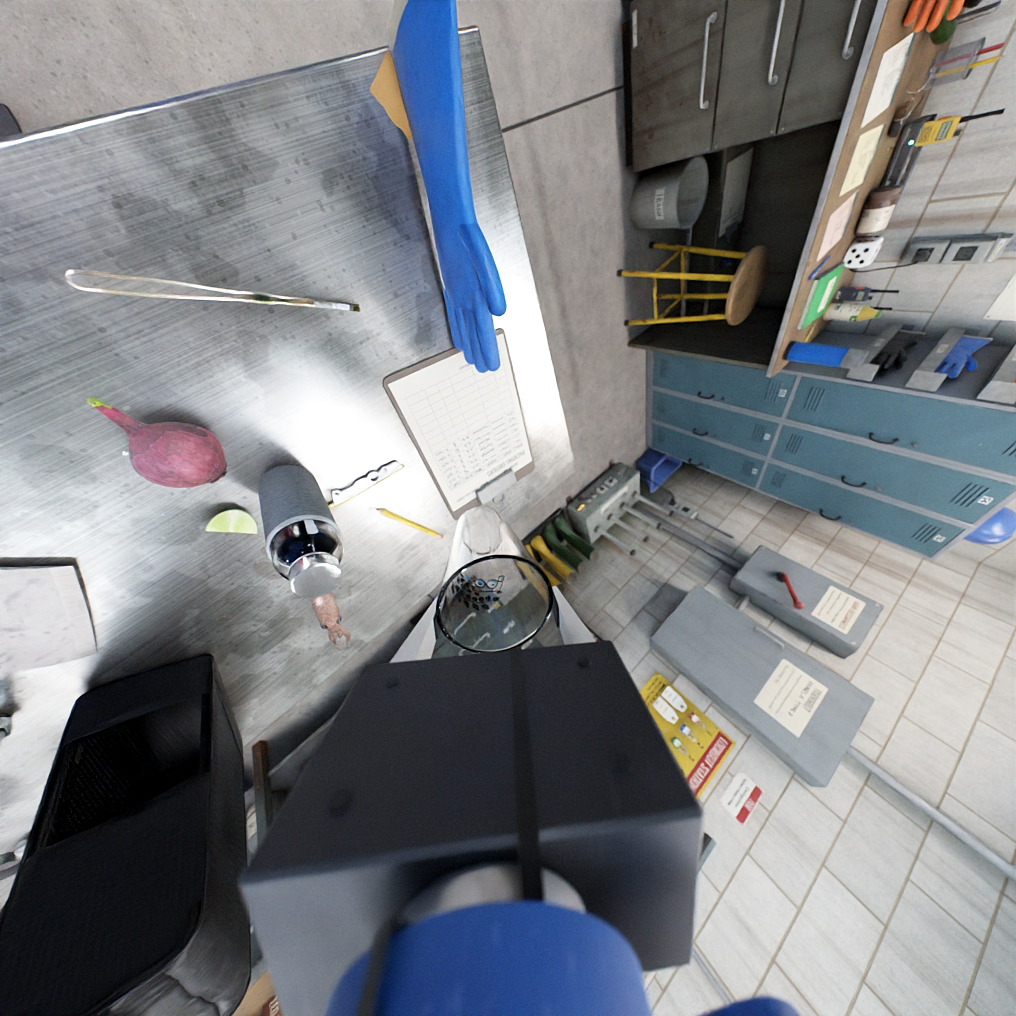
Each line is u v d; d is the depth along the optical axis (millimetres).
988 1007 1081
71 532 345
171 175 283
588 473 2474
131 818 328
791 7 893
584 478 2472
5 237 250
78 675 405
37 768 424
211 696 439
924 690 1612
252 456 412
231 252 324
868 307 1424
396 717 121
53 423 305
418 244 417
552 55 1117
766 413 1845
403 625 1982
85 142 252
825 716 1527
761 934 1286
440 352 498
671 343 1900
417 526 615
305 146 322
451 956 61
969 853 1279
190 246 306
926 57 1007
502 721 117
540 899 73
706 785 1591
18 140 237
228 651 510
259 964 1122
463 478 635
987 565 1878
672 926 94
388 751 108
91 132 252
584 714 118
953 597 1823
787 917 1295
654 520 2610
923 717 1553
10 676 367
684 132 1218
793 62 945
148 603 416
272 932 81
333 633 601
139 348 316
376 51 322
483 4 956
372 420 483
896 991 1140
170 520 391
